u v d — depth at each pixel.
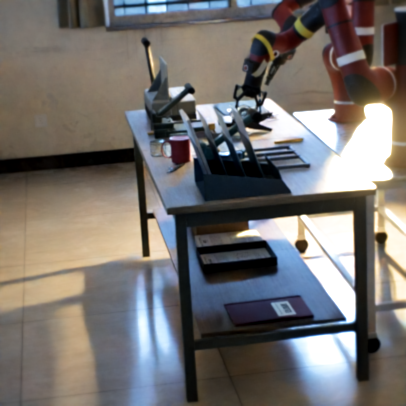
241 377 4.114
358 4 4.746
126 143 7.540
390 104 4.214
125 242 5.811
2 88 7.306
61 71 7.335
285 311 4.036
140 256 5.570
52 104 7.387
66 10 7.159
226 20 7.392
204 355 4.330
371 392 3.930
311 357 4.252
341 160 4.182
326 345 4.355
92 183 7.062
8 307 4.974
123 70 7.398
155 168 4.231
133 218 6.237
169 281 5.184
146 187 6.885
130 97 7.456
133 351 4.409
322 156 4.262
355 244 3.873
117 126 7.498
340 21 4.046
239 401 3.921
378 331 4.460
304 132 4.698
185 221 3.742
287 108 7.649
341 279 5.074
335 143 4.646
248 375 4.127
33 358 4.399
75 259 5.584
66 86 7.368
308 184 3.873
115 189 6.882
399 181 4.070
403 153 4.201
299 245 5.482
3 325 4.764
